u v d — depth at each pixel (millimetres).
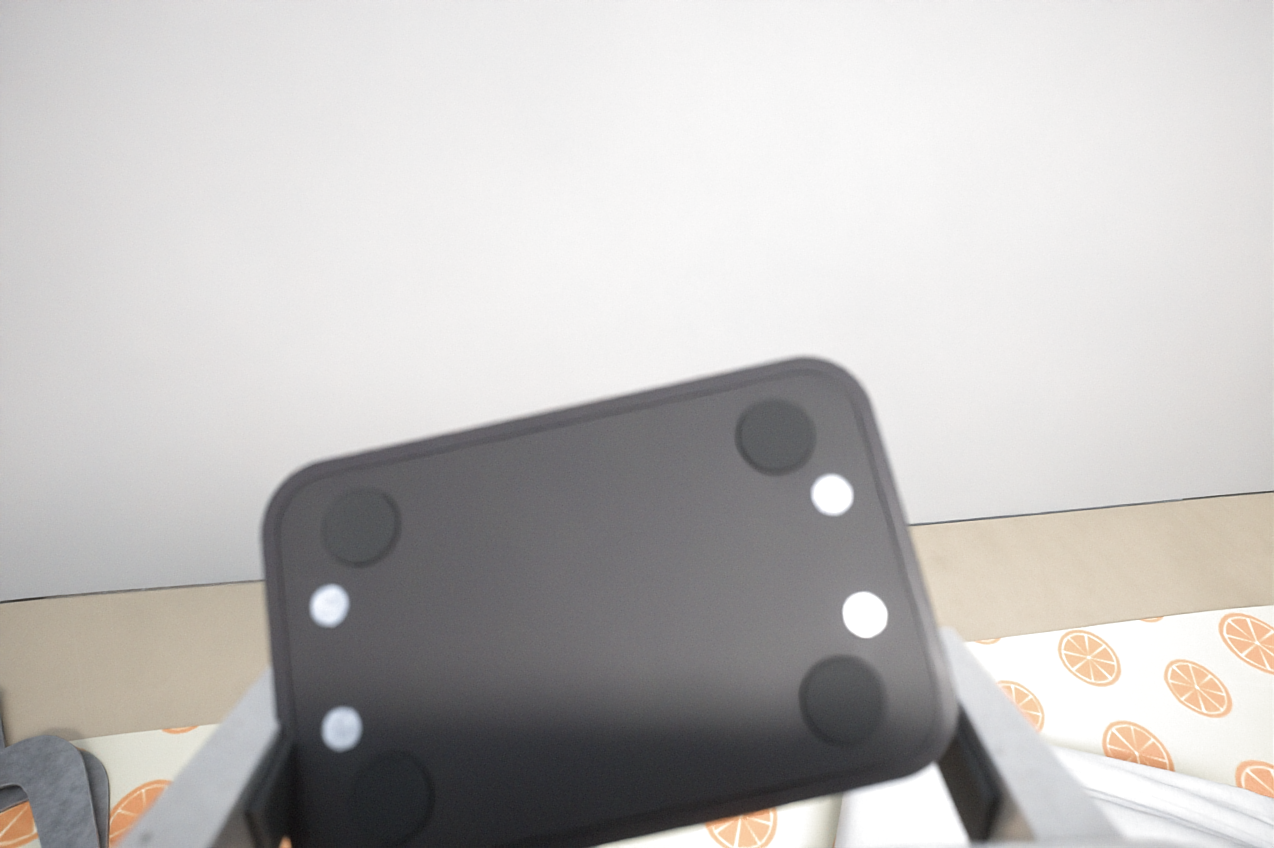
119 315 342
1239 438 532
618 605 100
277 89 289
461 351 383
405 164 316
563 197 336
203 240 324
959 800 98
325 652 100
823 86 320
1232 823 363
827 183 350
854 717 94
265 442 403
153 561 451
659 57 302
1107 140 356
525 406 413
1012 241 388
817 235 368
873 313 406
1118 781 376
